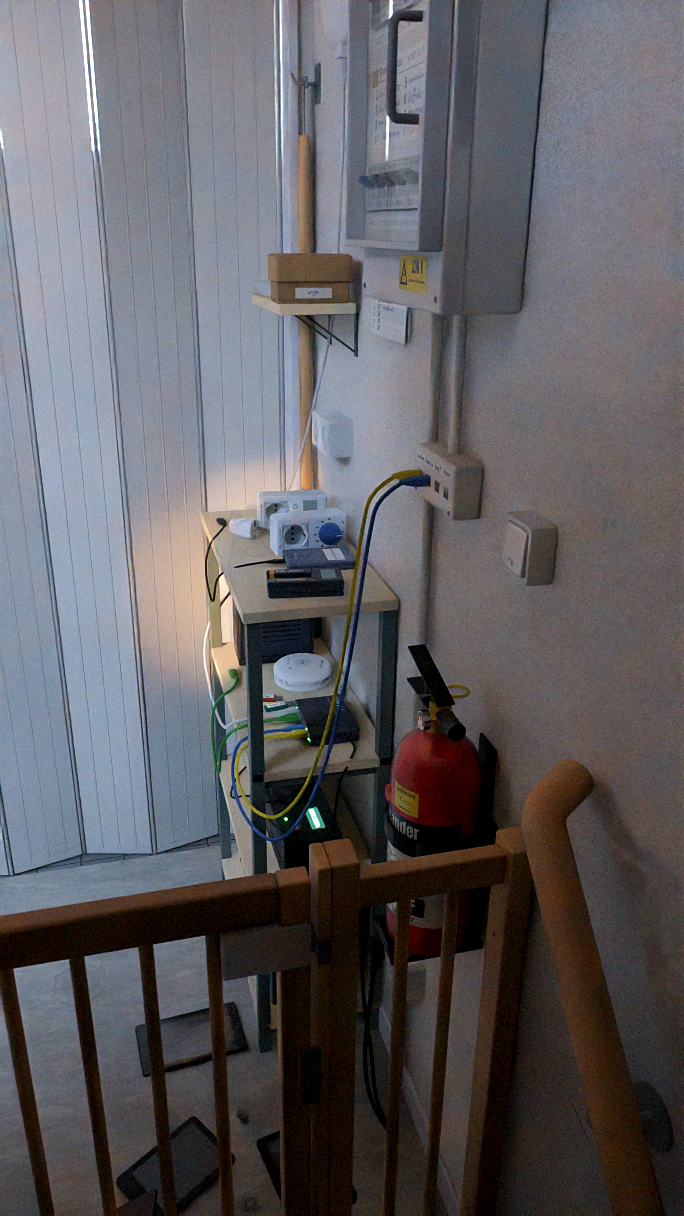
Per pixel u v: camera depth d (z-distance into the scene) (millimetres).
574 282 798
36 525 1828
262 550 1557
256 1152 1476
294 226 1648
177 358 1766
